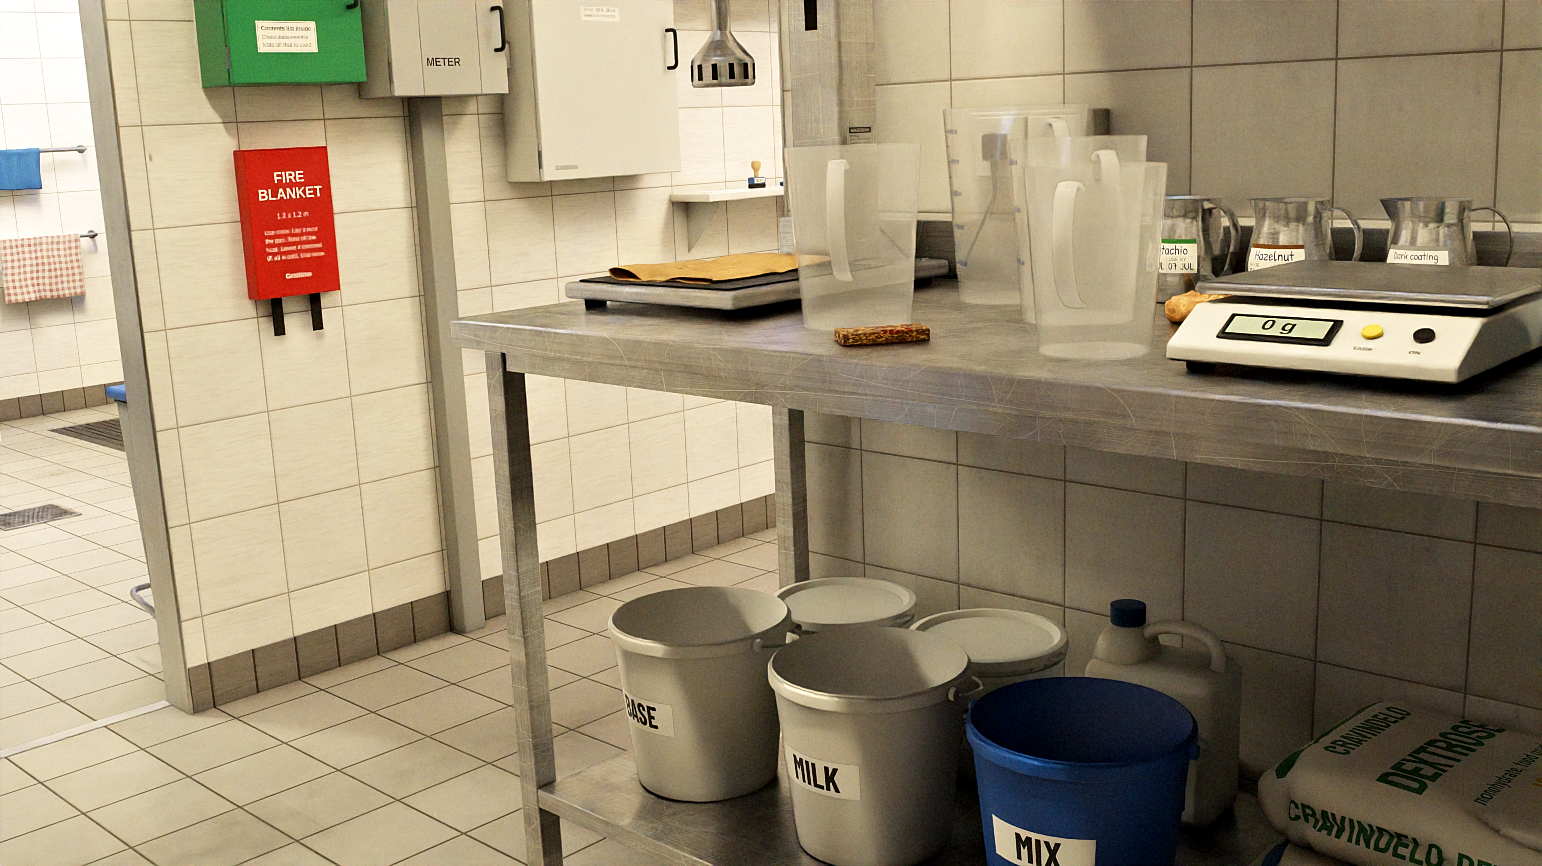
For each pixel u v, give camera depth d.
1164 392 1.308
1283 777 1.672
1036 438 1.464
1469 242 1.666
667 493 3.982
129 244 2.840
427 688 3.142
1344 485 1.930
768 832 2.010
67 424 6.430
